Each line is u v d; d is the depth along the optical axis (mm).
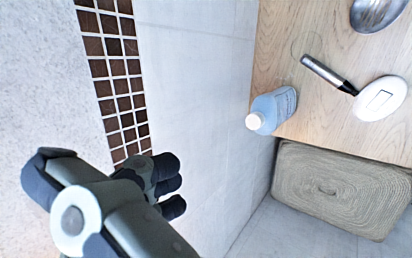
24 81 173
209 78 382
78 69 204
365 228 777
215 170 507
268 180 1055
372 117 384
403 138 382
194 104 365
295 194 918
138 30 239
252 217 947
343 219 818
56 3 177
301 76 457
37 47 174
